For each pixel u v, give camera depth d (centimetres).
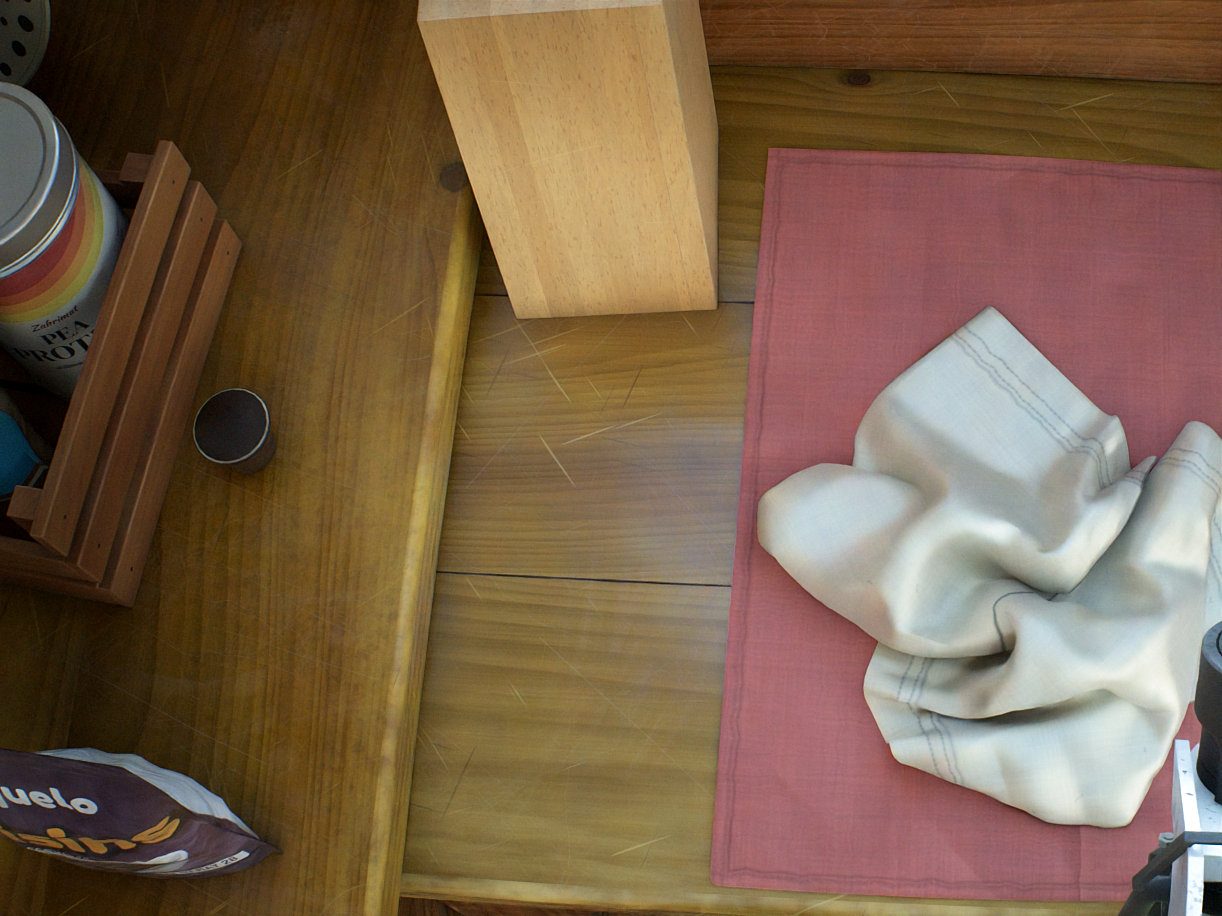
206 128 92.8
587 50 76.6
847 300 93.7
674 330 93.2
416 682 85.4
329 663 83.4
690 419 91.7
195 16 95.1
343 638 83.8
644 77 78.3
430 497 86.9
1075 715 85.1
